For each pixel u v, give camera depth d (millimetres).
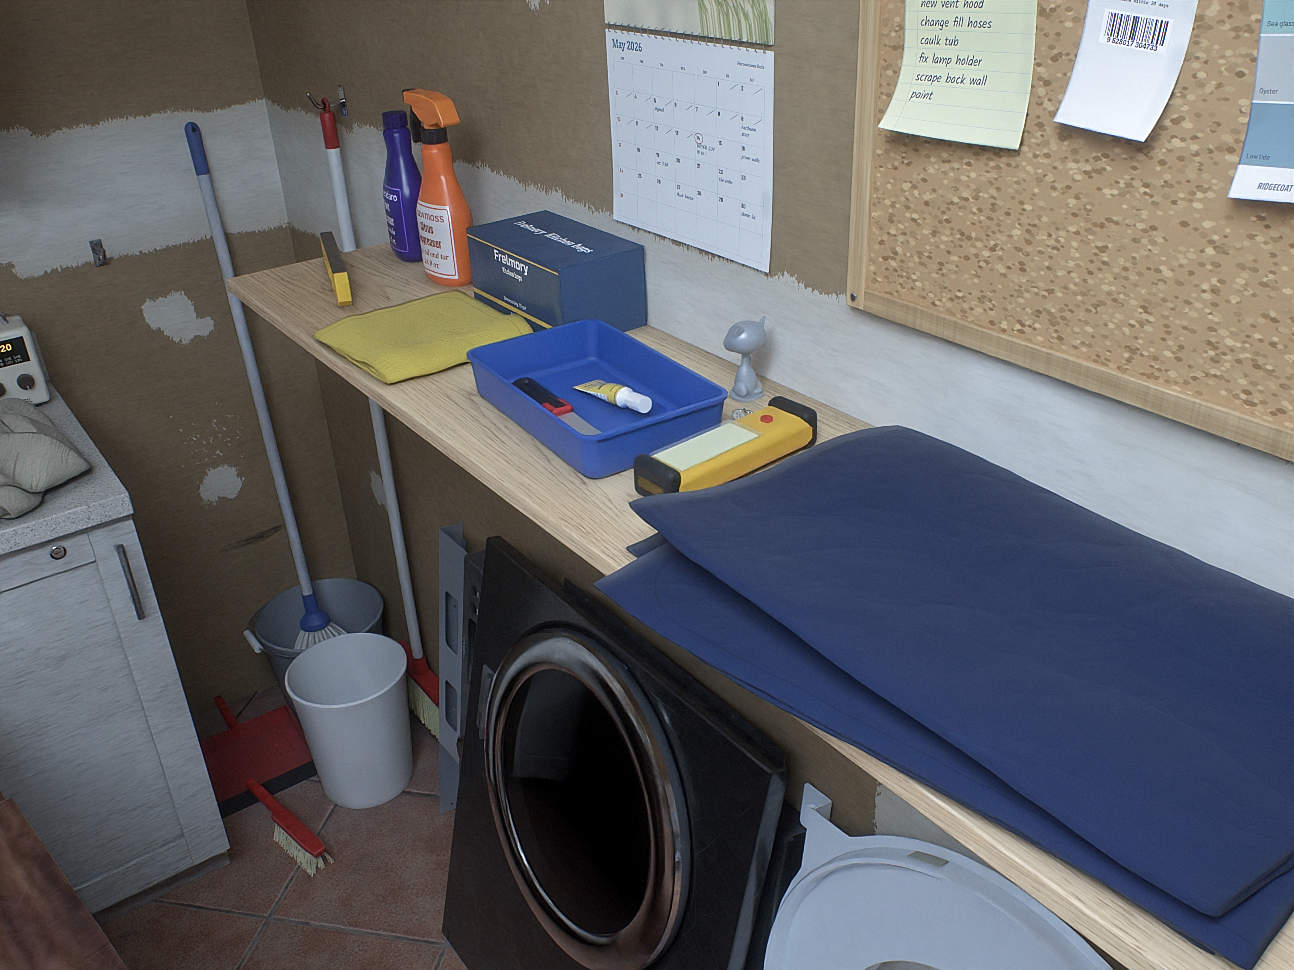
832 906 1358
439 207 1498
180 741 2035
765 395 1194
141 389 2337
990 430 1004
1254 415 791
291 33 2047
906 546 869
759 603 784
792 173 1106
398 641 2603
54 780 1928
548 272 1304
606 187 1377
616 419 1154
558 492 1029
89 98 2088
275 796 2447
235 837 2347
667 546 914
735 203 1185
